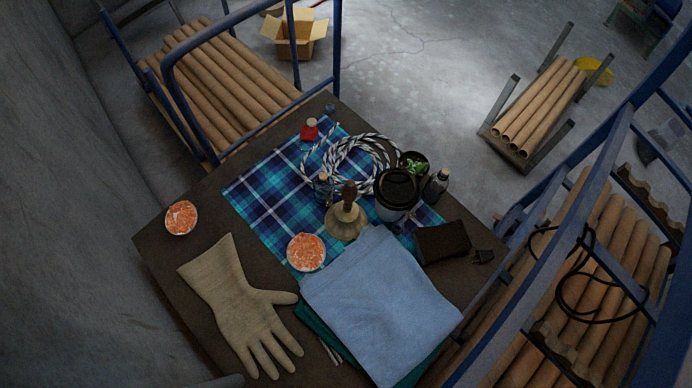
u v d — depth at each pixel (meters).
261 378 0.508
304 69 1.866
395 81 1.859
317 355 0.531
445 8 2.232
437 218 0.644
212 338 0.530
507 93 1.397
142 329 0.431
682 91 2.219
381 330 0.528
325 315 0.528
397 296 0.558
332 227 0.610
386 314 0.535
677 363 0.119
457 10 2.234
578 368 0.418
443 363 0.984
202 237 0.605
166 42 1.533
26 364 0.165
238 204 0.635
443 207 0.657
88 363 0.253
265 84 1.396
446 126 1.742
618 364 0.674
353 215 0.577
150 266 0.574
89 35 2.032
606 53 2.237
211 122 1.392
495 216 1.442
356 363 0.516
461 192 1.579
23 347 0.175
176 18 2.078
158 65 1.508
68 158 0.599
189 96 1.441
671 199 1.657
